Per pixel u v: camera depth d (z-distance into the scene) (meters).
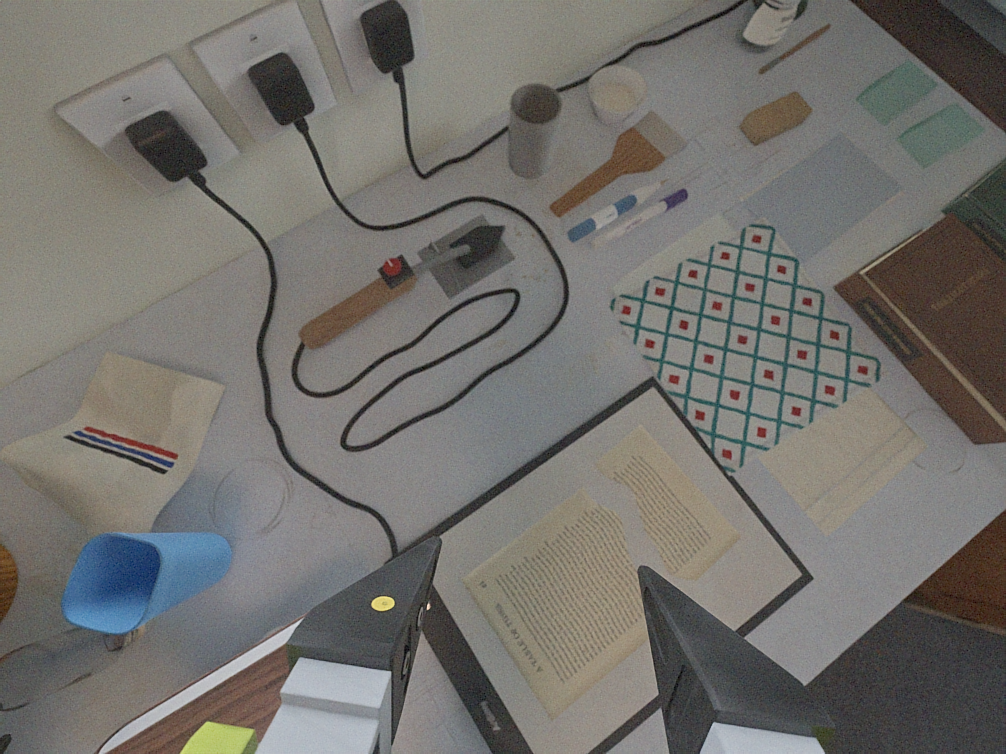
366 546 0.389
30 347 0.408
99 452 0.388
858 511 0.397
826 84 0.519
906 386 0.426
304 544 0.389
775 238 0.463
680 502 0.393
